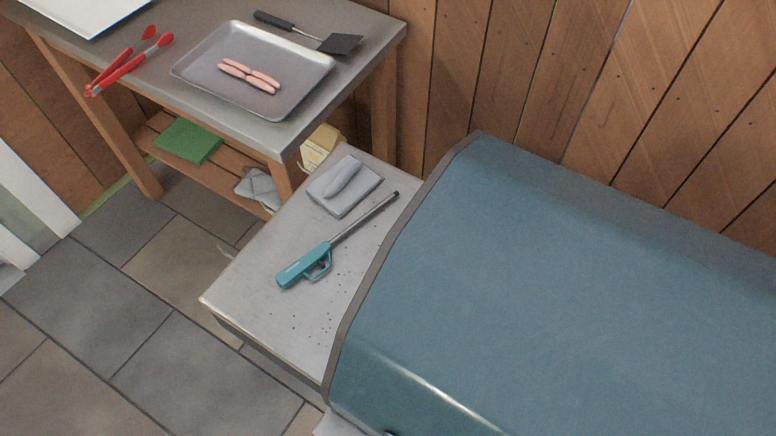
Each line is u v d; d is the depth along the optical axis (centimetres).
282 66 122.5
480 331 59.9
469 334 60.2
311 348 83.0
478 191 68.1
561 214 65.8
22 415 163.9
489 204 66.9
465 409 59.3
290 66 122.5
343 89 118.6
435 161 173.6
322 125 160.9
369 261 91.9
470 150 74.1
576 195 69.9
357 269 91.0
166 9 135.6
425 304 62.1
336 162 105.0
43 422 162.6
